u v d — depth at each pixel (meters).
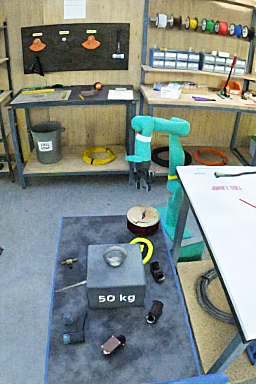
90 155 2.900
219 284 1.576
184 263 1.711
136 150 1.263
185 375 0.804
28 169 2.629
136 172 1.362
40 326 1.518
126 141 3.086
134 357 0.859
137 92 2.815
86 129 3.009
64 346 0.875
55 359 0.830
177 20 2.172
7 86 2.589
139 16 2.329
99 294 0.955
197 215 1.052
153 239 1.346
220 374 0.503
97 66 2.583
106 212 2.449
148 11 2.253
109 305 1.006
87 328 0.943
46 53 2.432
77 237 1.334
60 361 0.826
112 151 2.913
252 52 2.614
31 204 2.493
